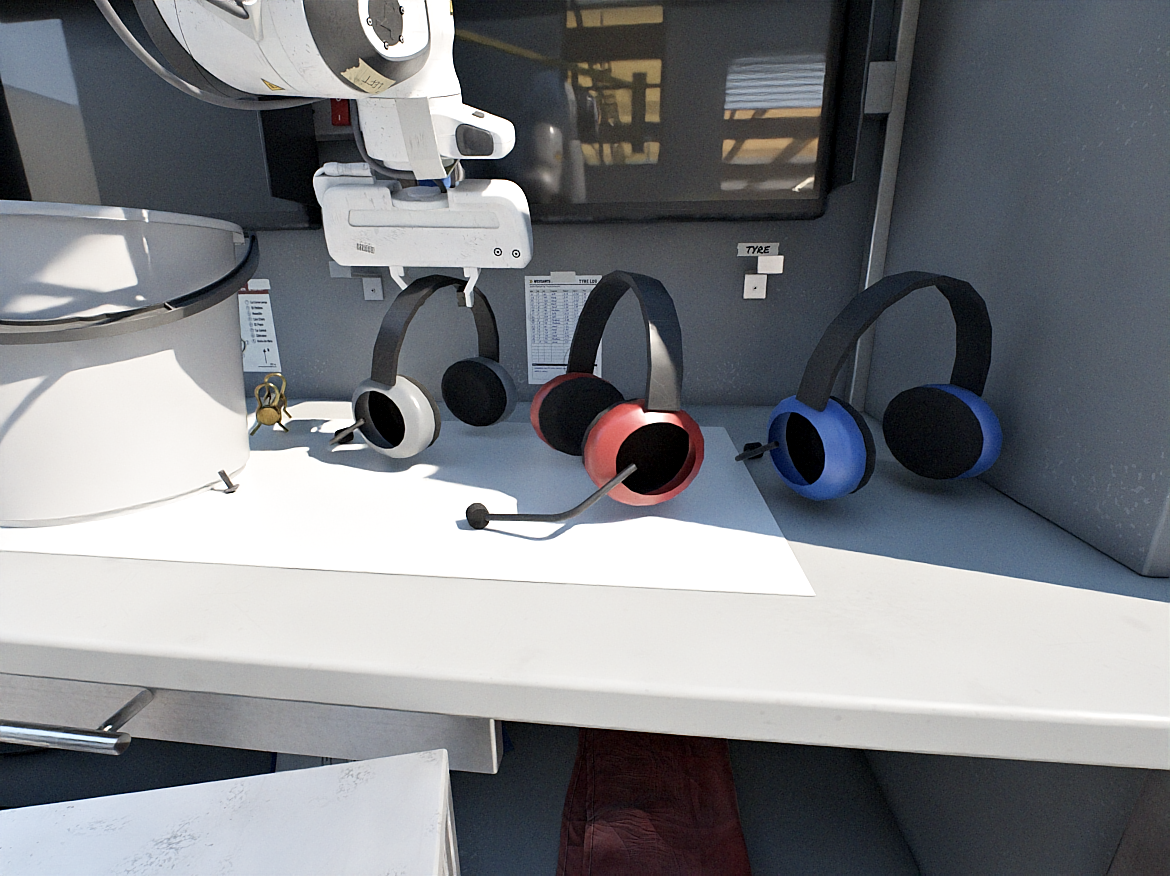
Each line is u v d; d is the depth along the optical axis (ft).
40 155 2.547
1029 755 0.804
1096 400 1.267
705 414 2.590
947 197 1.924
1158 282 1.115
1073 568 1.179
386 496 1.600
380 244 1.691
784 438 1.618
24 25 2.383
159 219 1.343
